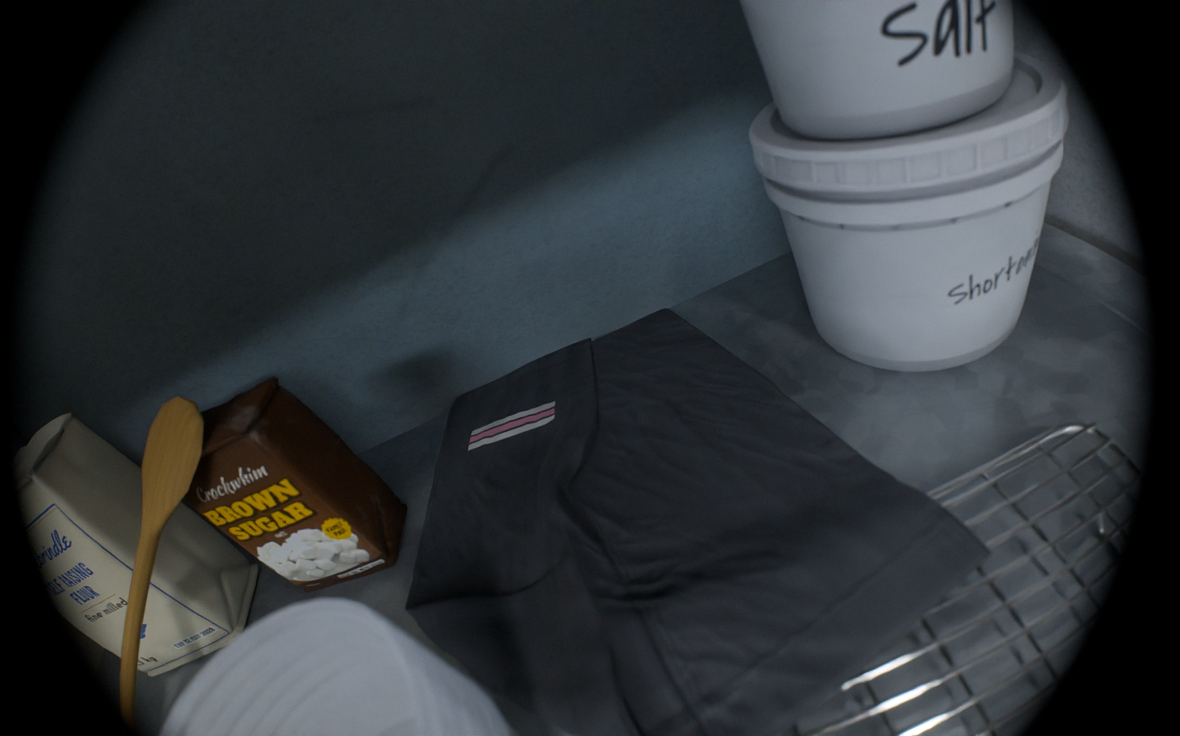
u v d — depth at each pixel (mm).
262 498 285
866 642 183
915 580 192
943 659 181
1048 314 279
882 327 278
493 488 360
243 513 291
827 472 266
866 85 199
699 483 294
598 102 408
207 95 345
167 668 337
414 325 484
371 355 493
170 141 355
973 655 176
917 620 181
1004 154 188
